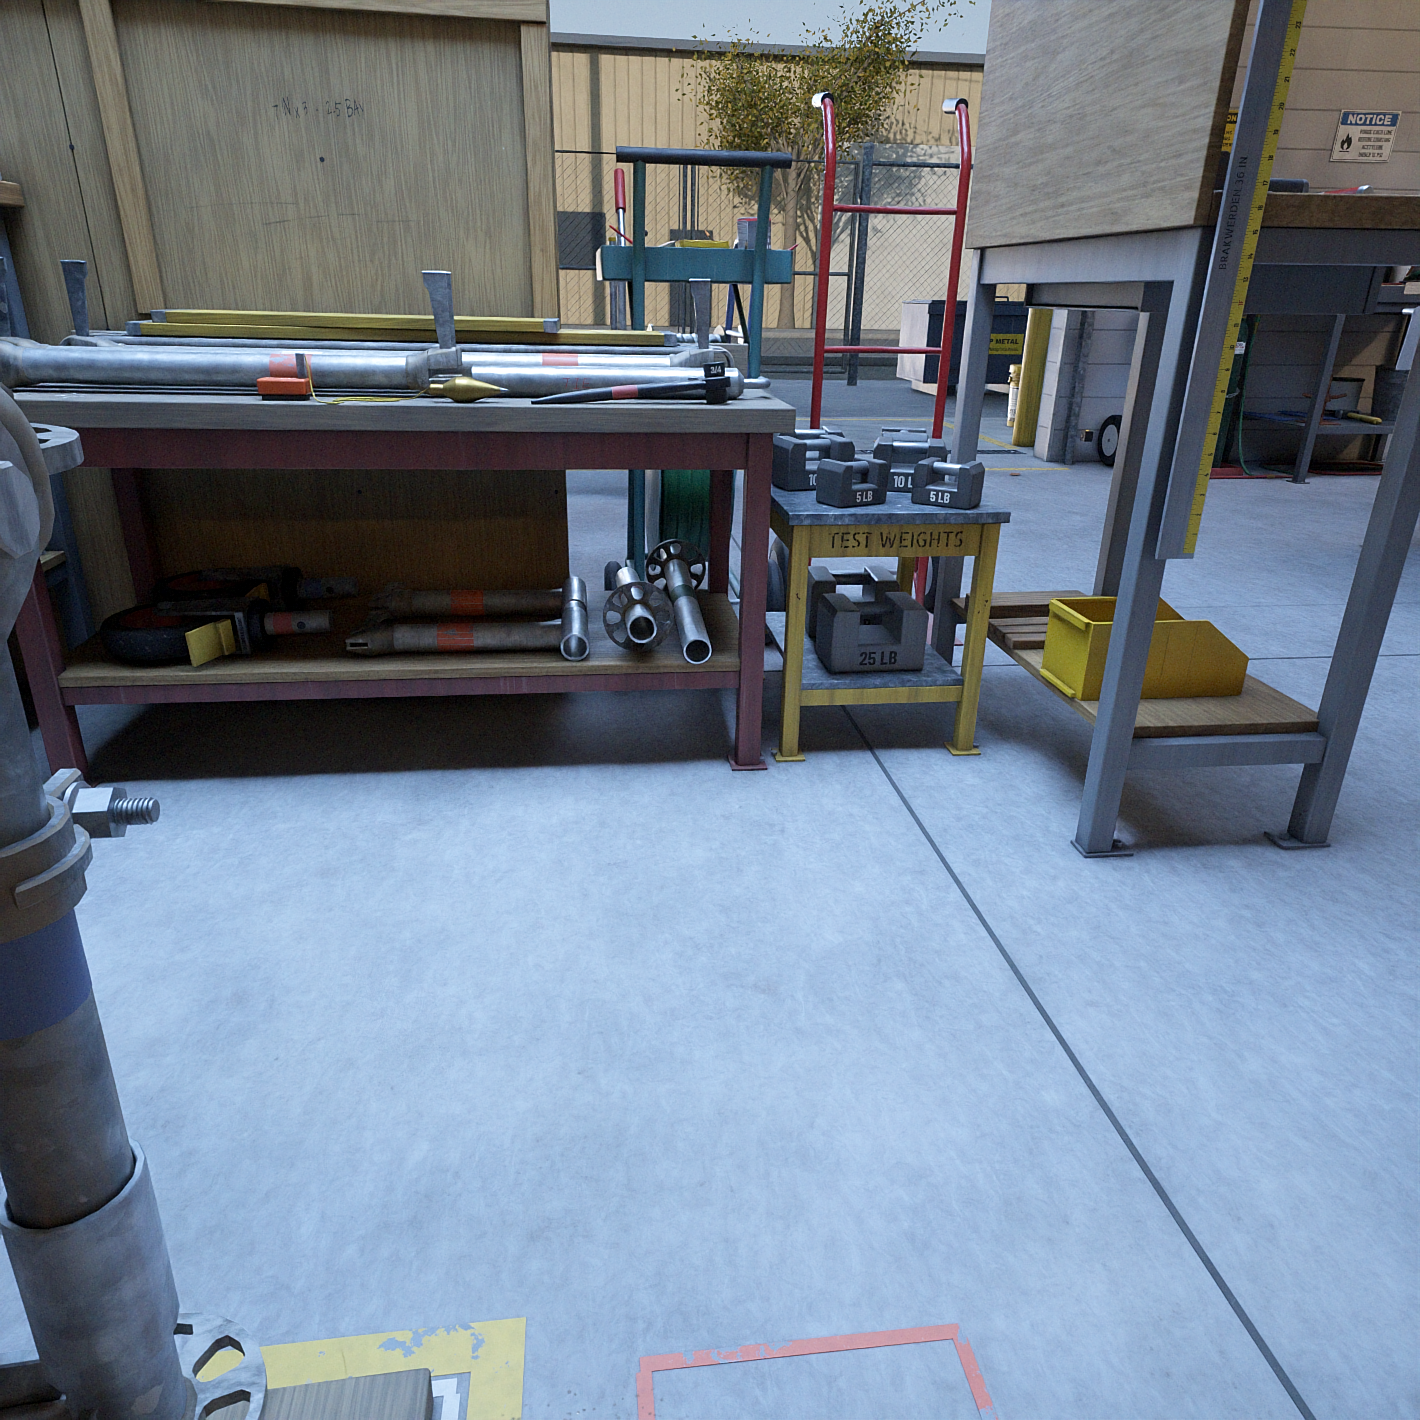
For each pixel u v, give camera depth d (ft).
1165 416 4.288
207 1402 1.803
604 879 4.782
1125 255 4.597
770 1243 2.977
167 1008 3.887
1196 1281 2.901
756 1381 2.606
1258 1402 2.595
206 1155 3.242
